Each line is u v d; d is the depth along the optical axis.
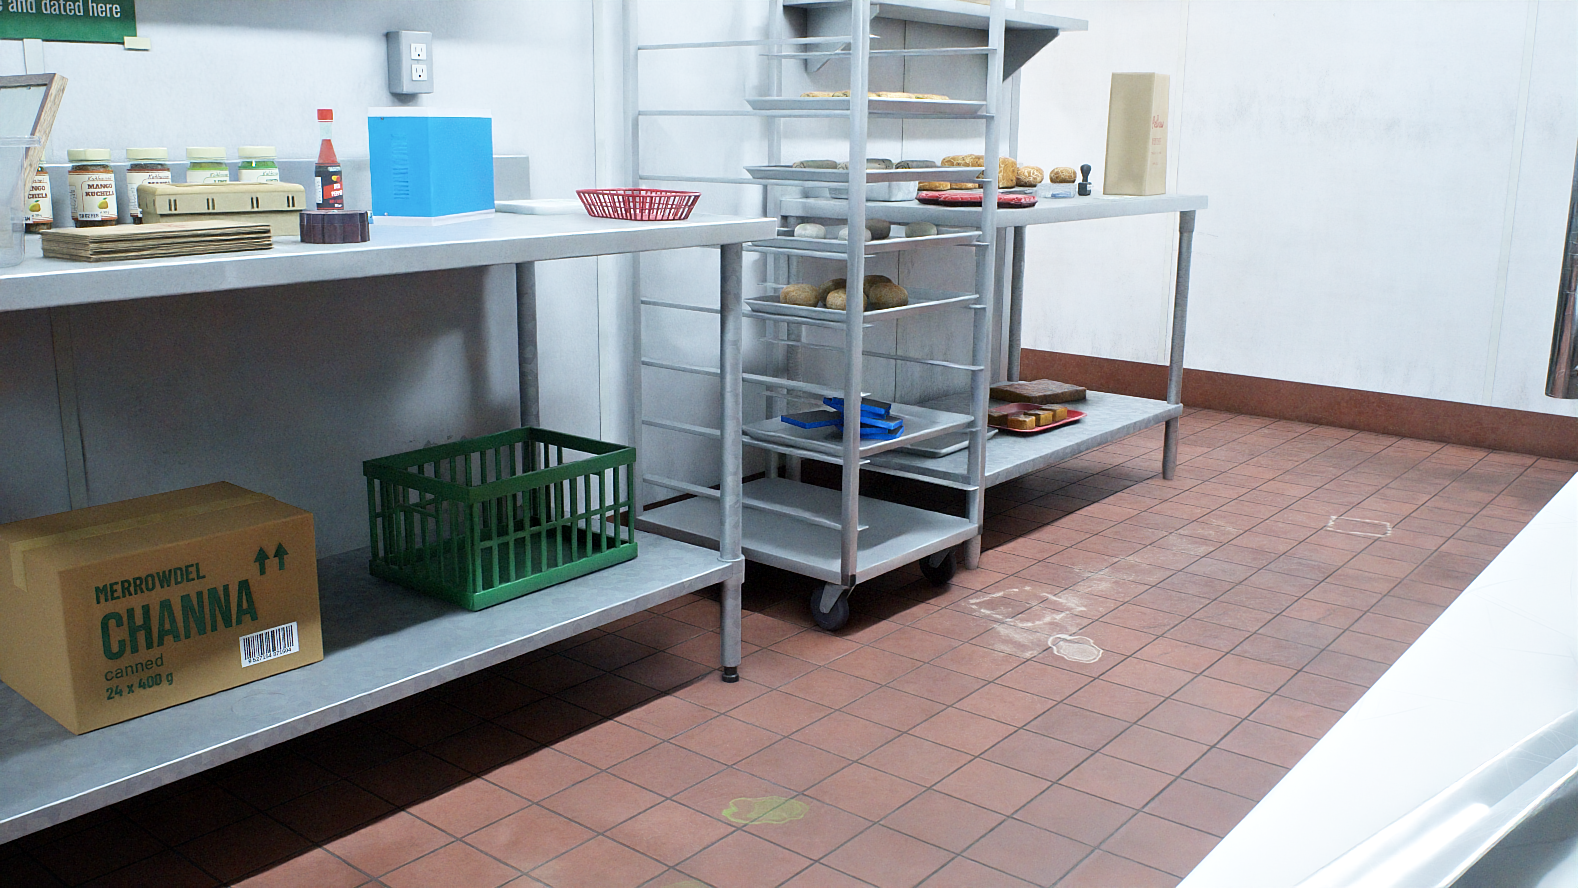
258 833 2.079
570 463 2.452
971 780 2.283
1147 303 5.460
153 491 2.374
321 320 2.584
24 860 1.984
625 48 3.000
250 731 1.858
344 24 2.524
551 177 2.971
